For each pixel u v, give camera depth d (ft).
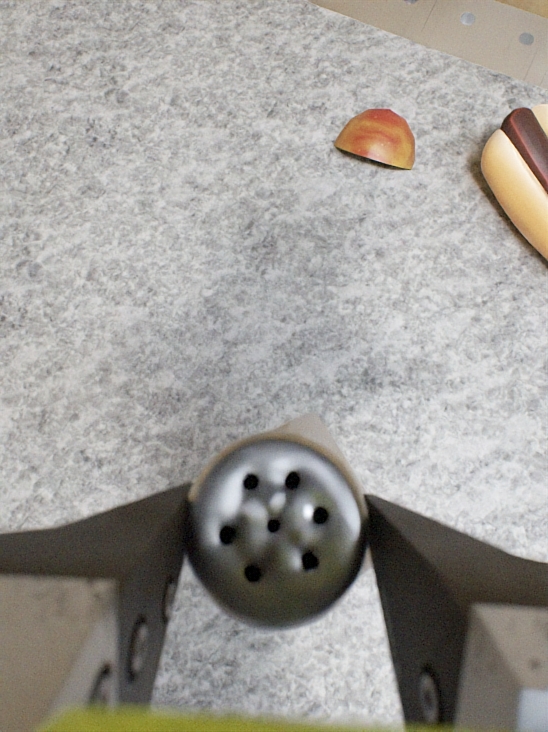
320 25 1.298
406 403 1.082
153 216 1.195
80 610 0.168
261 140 1.231
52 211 1.205
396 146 1.125
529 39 1.290
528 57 1.264
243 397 1.095
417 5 1.307
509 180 1.056
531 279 1.135
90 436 1.086
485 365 1.095
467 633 0.185
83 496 1.059
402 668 0.262
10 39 1.313
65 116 1.260
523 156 1.063
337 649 0.983
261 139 1.232
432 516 1.031
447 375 1.093
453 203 1.180
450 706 0.197
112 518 0.271
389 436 1.068
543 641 0.167
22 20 1.325
